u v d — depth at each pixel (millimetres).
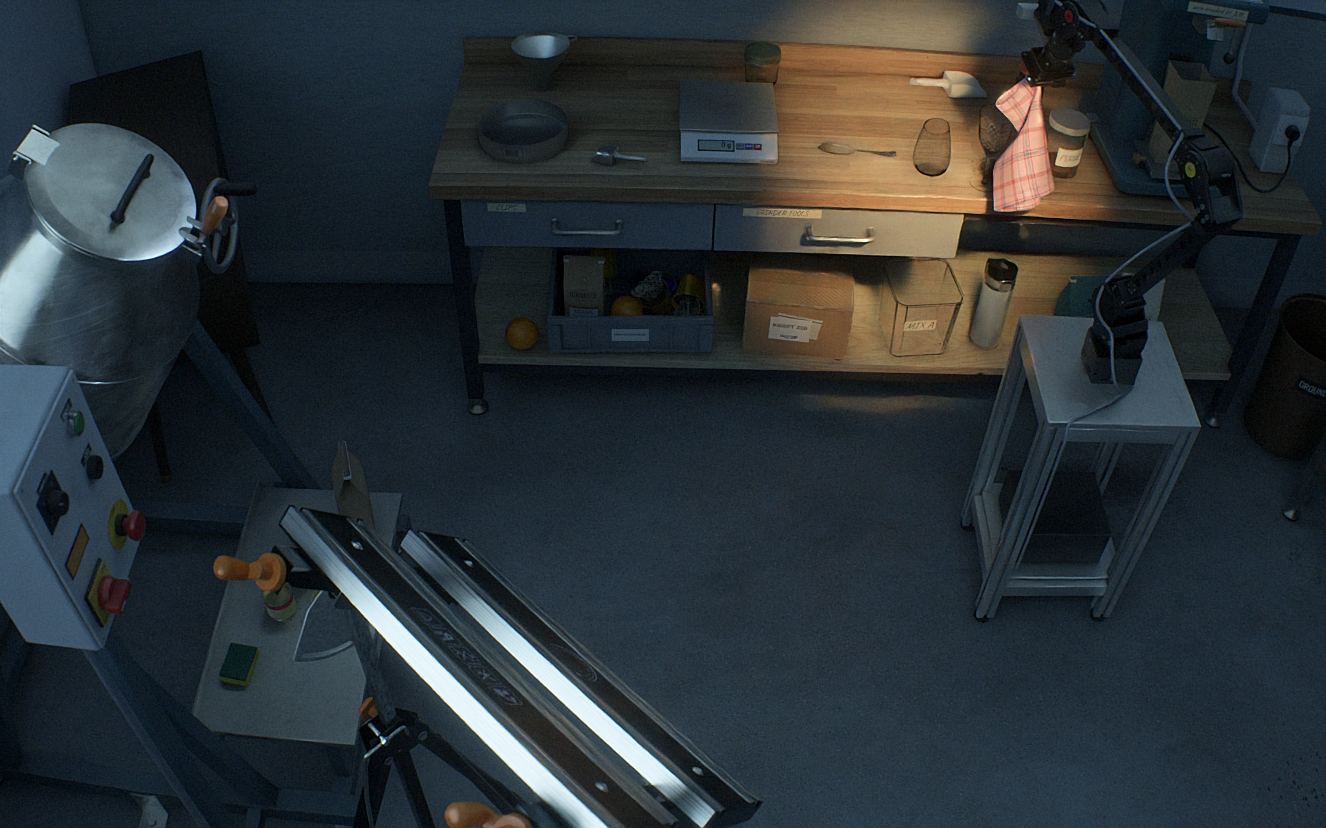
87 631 1327
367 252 3366
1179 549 2738
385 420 3043
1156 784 2273
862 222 2599
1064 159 2543
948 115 2768
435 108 3032
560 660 1535
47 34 2637
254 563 1353
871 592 2664
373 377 3157
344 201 3241
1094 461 2648
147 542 2728
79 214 1531
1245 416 3059
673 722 2419
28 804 2189
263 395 3103
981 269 3202
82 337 1576
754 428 3037
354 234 3322
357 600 1362
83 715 2363
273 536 2431
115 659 1522
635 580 2688
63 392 1263
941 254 2653
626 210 2594
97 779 2154
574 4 2820
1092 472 2594
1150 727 2377
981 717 2417
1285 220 2509
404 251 3362
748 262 3205
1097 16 1993
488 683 1322
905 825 2236
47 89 2669
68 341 1567
